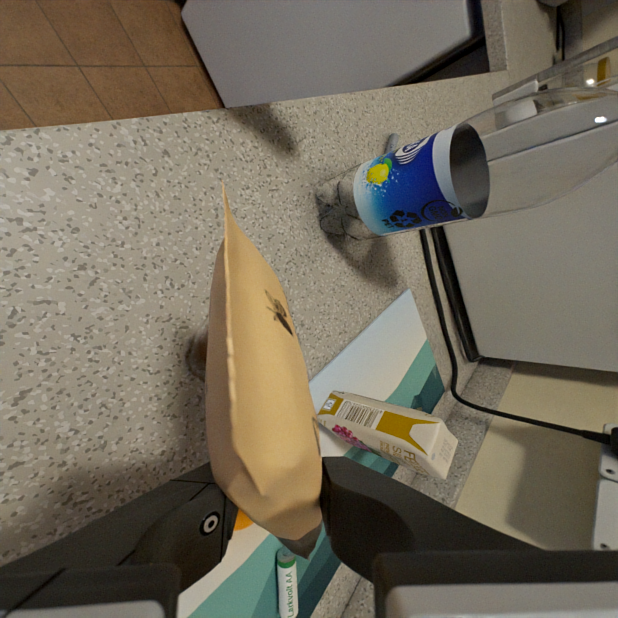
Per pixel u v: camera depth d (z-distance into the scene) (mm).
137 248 183
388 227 245
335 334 299
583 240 337
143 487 186
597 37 930
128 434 180
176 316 198
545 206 340
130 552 60
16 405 149
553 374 485
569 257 354
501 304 434
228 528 88
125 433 179
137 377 183
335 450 295
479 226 392
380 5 719
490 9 611
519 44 681
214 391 61
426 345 414
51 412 157
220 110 219
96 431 170
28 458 152
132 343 181
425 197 206
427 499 80
